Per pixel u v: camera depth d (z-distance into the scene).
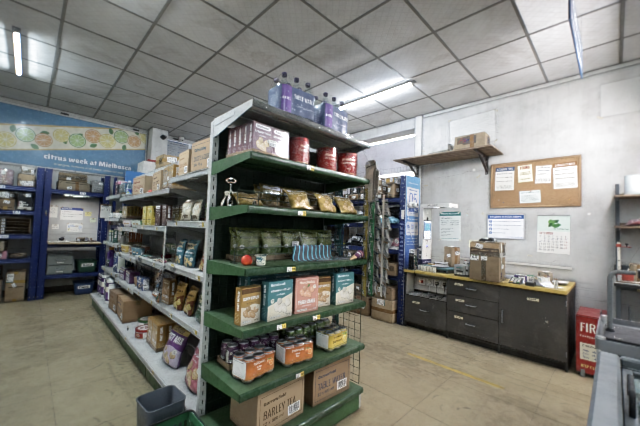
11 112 4.564
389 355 2.903
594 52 2.918
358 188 4.475
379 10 2.465
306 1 2.395
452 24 2.594
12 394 2.040
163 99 4.396
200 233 2.618
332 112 1.986
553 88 3.486
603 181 3.137
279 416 1.558
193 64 3.407
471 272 3.186
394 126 4.999
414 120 4.742
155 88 4.051
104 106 4.755
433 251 4.402
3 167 4.510
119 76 3.745
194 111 4.830
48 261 4.532
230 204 1.777
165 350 2.223
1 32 2.943
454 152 3.779
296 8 2.475
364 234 2.110
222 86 3.920
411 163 4.448
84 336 3.099
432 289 3.806
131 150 5.696
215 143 1.698
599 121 3.185
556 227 3.392
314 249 1.869
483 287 3.185
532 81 3.508
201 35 2.876
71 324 3.439
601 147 3.163
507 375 2.579
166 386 1.744
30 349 2.747
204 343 1.641
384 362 2.745
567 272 3.304
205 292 1.647
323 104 1.953
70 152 5.057
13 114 4.579
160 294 2.354
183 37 2.912
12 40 3.070
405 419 1.925
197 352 1.945
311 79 3.651
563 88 3.419
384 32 2.736
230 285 1.774
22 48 3.208
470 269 3.195
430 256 4.065
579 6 2.345
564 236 3.337
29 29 2.881
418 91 3.861
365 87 3.804
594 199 3.179
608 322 1.186
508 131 3.792
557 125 3.440
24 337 3.017
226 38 2.908
